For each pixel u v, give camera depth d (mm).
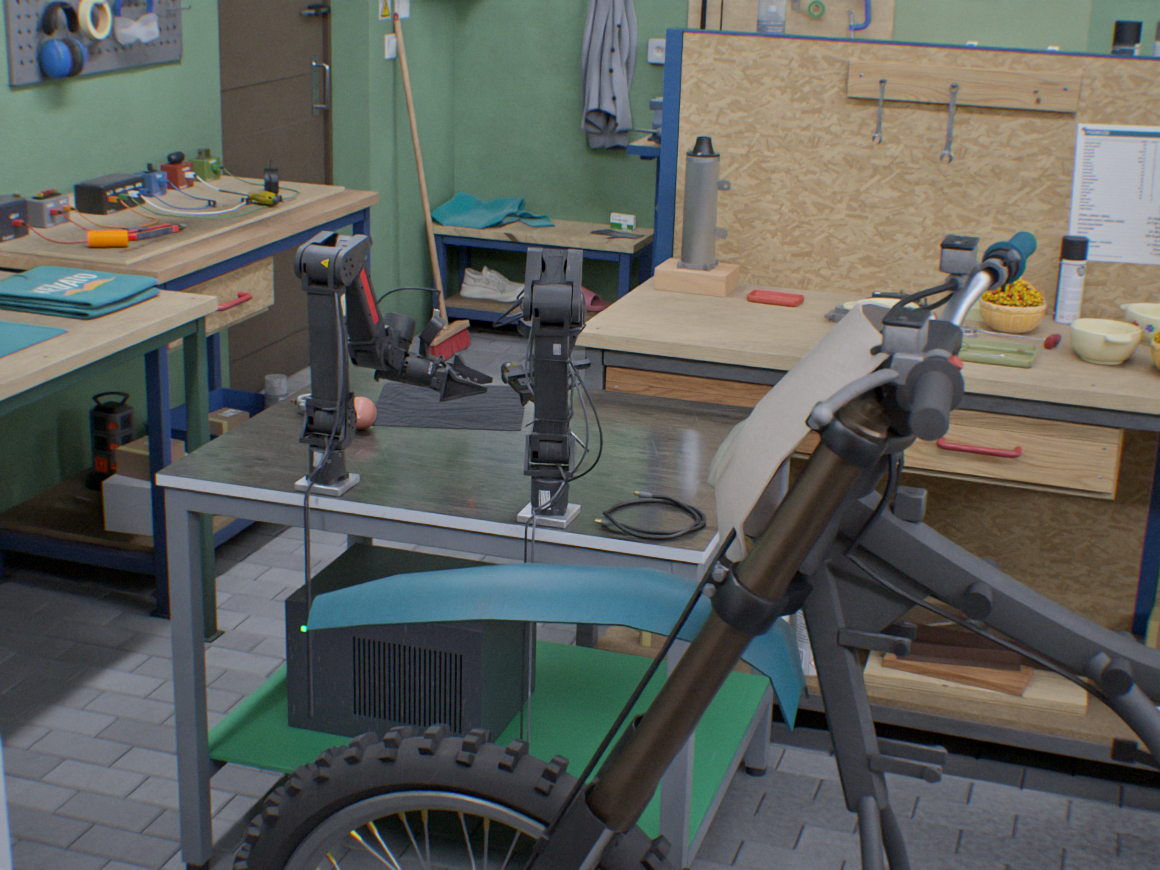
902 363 1589
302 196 4927
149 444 4184
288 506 2923
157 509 4231
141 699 3879
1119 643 1823
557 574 2021
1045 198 3810
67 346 3526
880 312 1867
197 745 3128
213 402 5202
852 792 1965
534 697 3431
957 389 1521
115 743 3680
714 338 3585
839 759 1960
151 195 4834
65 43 4420
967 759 3727
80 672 4004
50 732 3717
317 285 2821
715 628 1854
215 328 4337
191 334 3955
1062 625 1829
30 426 4625
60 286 3882
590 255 6695
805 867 3299
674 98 4017
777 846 3376
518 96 6957
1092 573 4012
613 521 2772
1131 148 3720
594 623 1951
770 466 1798
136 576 4551
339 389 2855
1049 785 3628
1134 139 3713
